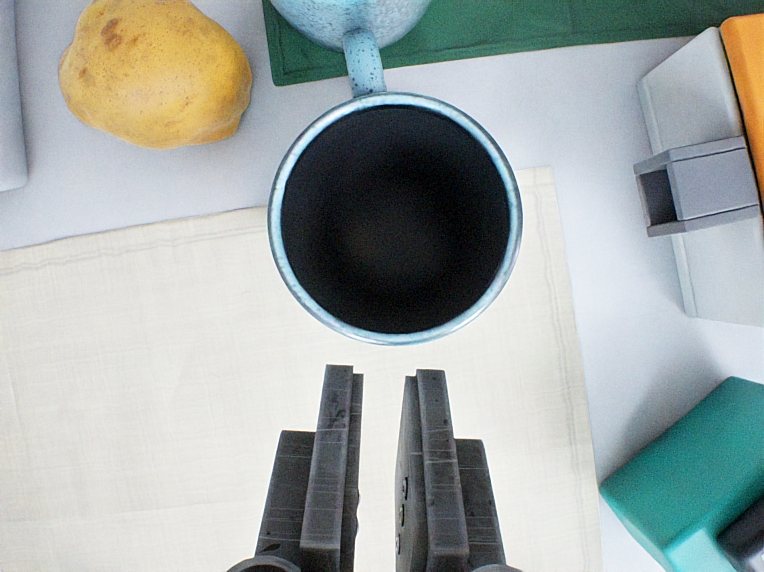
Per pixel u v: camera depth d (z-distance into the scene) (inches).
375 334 7.69
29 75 11.32
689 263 10.86
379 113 8.01
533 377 11.47
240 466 11.46
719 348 11.52
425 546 2.80
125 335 11.40
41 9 11.30
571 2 11.32
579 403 11.48
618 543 11.58
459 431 11.47
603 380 11.51
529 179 11.40
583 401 11.48
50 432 11.42
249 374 11.43
